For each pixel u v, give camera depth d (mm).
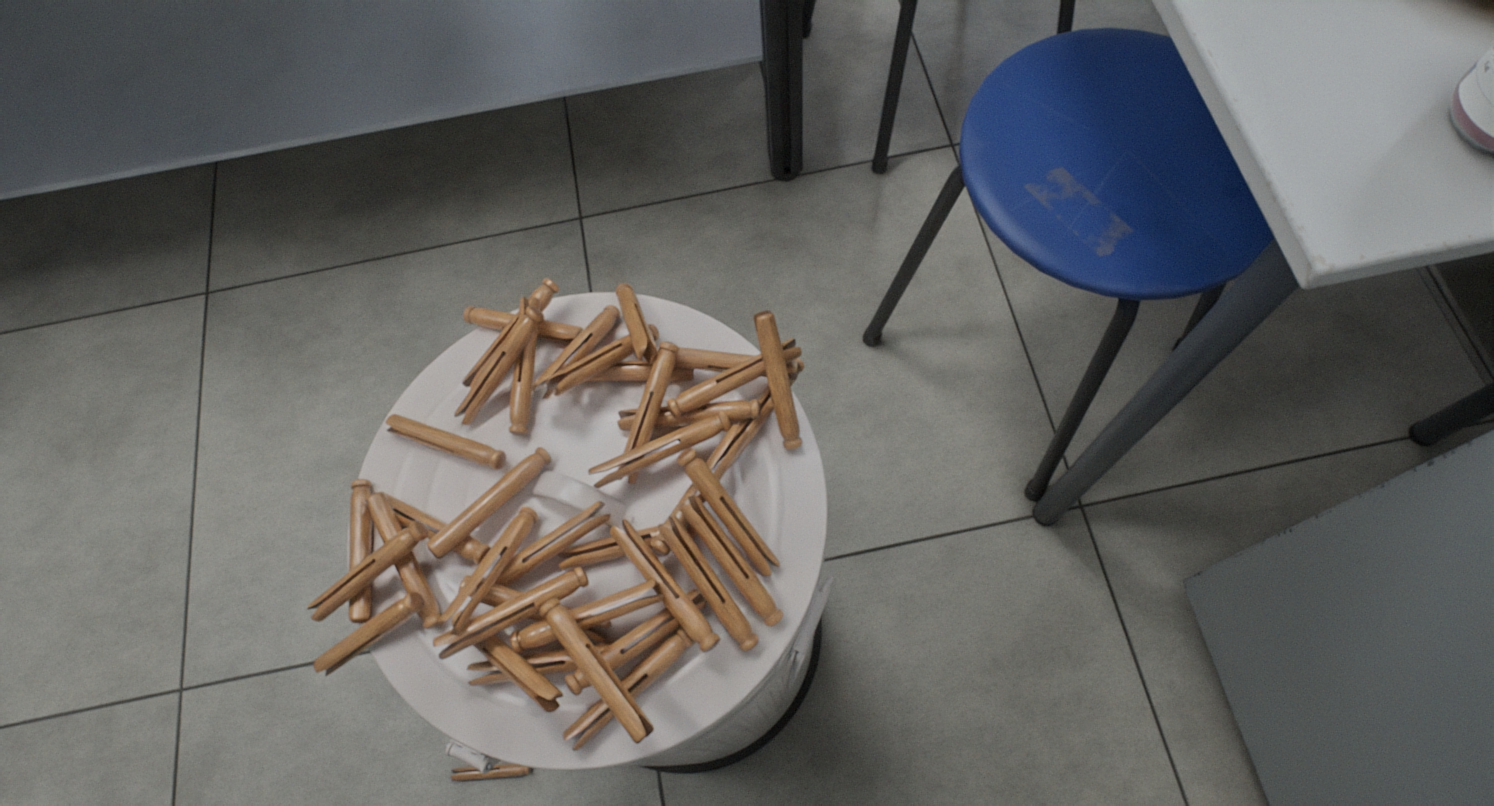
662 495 598
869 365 1282
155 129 1238
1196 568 1140
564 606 559
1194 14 563
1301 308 1277
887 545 1178
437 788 1089
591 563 573
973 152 879
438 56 1259
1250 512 1164
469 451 604
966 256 1345
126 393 1338
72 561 1236
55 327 1393
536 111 1508
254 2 1326
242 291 1399
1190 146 867
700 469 556
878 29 1536
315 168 1489
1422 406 1208
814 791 1063
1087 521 1175
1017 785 1052
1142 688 1086
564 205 1427
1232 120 535
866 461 1225
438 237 1417
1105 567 1148
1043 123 888
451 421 635
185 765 1118
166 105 1254
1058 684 1094
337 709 1134
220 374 1341
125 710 1149
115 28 1322
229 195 1477
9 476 1294
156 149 1223
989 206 854
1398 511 694
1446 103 524
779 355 586
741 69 1518
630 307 636
